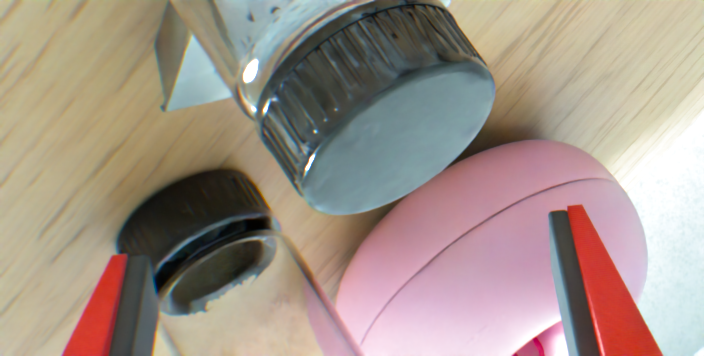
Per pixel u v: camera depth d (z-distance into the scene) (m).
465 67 0.185
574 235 0.155
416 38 0.183
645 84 0.372
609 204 0.335
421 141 0.191
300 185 0.183
